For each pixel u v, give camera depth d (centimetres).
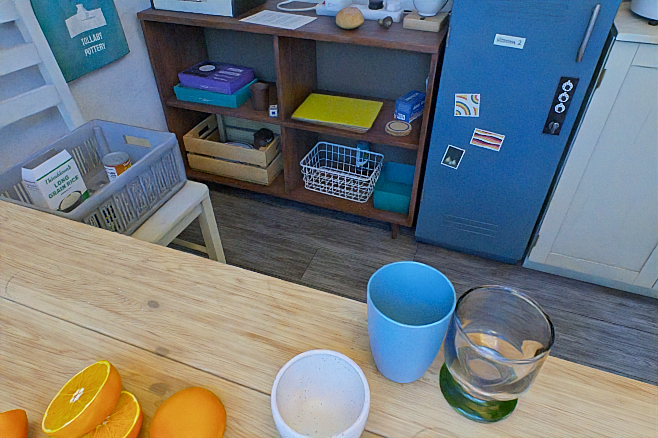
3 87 117.4
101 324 53.0
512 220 147.7
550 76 117.2
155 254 62.5
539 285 157.2
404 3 152.4
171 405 41.8
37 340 51.2
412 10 152.8
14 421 38.7
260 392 46.3
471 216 152.5
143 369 48.3
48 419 38.6
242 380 47.2
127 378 47.4
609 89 114.1
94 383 39.3
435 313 46.4
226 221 185.3
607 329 142.3
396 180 184.6
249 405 45.1
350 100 166.0
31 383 47.0
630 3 127.4
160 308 54.9
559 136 125.7
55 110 133.2
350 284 157.5
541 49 114.1
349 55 167.9
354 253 170.1
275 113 159.3
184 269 60.2
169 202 119.8
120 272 59.8
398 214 168.1
